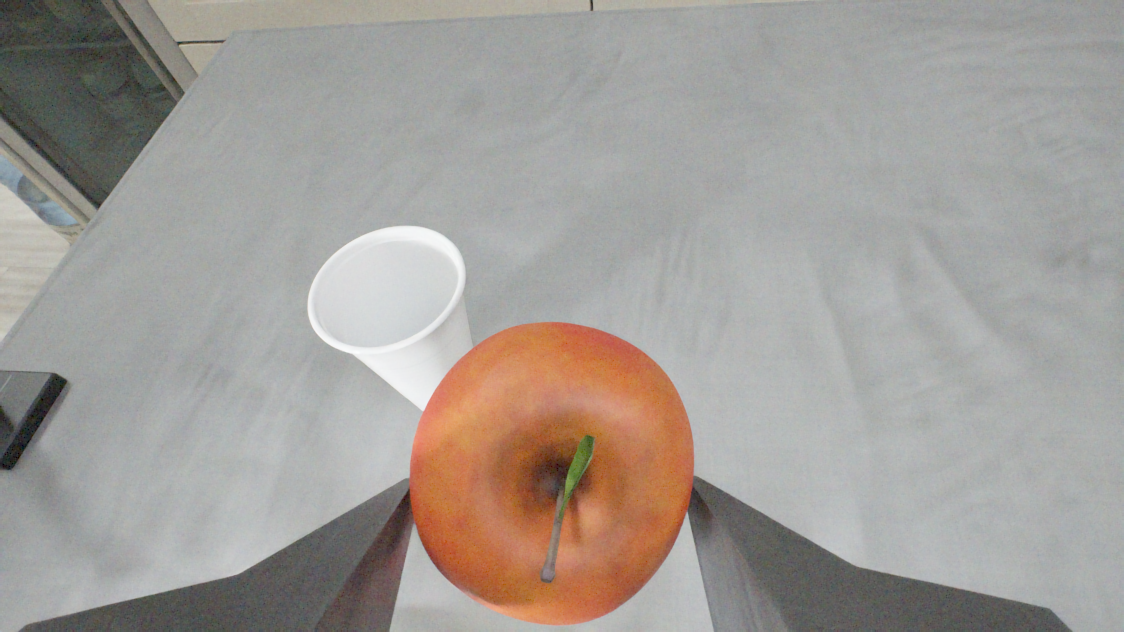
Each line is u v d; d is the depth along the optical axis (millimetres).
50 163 1076
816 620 75
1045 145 391
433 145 455
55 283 411
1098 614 239
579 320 348
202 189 453
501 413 100
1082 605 241
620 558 102
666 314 344
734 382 315
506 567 99
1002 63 443
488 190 419
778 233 370
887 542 263
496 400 101
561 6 684
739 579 93
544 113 463
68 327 386
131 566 291
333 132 477
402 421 322
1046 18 469
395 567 110
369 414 326
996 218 360
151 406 344
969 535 261
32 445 337
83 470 324
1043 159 384
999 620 75
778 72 463
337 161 455
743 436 298
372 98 499
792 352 322
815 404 303
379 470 307
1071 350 306
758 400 308
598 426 101
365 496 300
